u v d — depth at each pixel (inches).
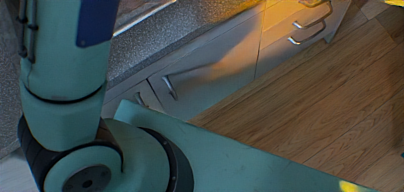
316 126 66.36
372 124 65.64
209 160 25.26
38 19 12.78
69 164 16.29
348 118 66.35
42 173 16.18
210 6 34.26
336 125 66.14
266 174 24.71
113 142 17.87
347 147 64.77
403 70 68.31
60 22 12.68
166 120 26.28
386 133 64.91
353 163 63.81
